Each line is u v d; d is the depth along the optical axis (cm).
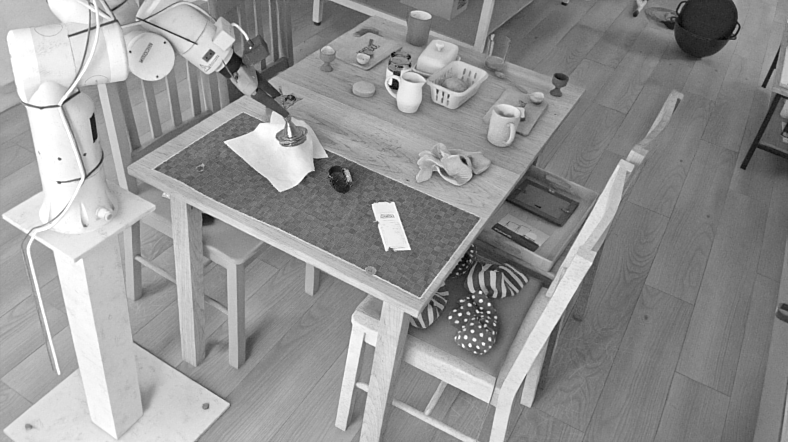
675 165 346.1
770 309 273.4
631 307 265.0
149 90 205.3
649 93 402.3
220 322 235.4
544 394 228.8
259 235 160.7
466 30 383.0
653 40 461.5
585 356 243.5
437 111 211.3
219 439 202.4
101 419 195.4
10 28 292.8
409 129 201.6
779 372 220.8
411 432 211.8
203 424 204.1
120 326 177.3
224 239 200.0
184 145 182.3
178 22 152.3
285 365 225.1
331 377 223.6
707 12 437.4
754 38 488.0
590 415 224.6
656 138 183.2
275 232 160.6
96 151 144.7
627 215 309.6
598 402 229.0
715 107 399.0
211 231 202.0
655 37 465.7
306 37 405.4
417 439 210.2
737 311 270.3
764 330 263.9
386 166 186.1
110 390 184.6
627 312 262.7
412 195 177.5
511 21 457.9
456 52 233.2
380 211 170.7
